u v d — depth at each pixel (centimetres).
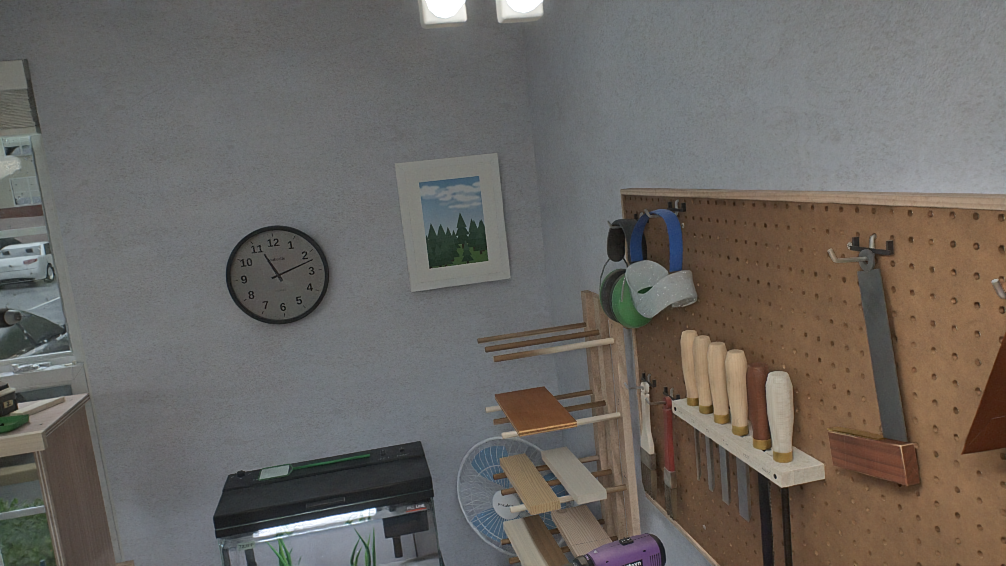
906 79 72.9
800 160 91.3
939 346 70.1
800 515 97.6
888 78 75.2
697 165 117.7
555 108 187.9
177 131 193.3
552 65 185.4
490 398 219.9
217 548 208.7
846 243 81.2
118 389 198.1
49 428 160.0
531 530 175.6
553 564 159.9
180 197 195.5
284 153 199.5
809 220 87.1
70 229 190.9
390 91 203.2
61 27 184.9
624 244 141.2
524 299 218.4
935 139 70.4
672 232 113.7
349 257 206.4
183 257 197.4
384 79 202.5
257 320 203.4
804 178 91.1
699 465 117.7
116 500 201.5
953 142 68.4
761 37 95.9
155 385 199.9
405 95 204.2
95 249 192.7
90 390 201.4
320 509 182.2
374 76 201.9
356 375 210.9
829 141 85.5
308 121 199.8
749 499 103.2
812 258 87.6
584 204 175.6
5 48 183.0
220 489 206.9
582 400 199.8
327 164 202.1
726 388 106.2
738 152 105.2
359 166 204.0
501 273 213.7
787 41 90.7
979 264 64.4
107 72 188.3
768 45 94.6
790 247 92.3
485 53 207.3
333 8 197.6
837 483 88.8
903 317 74.2
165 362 199.7
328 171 202.4
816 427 91.4
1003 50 62.1
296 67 197.4
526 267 217.3
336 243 205.2
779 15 91.5
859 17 78.1
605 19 147.1
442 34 204.2
